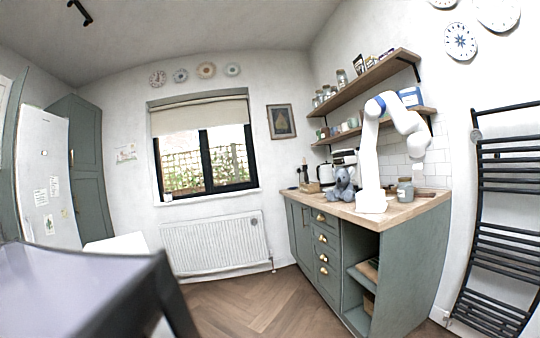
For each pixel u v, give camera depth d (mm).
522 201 208
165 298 159
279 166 1933
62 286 88
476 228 455
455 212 641
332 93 1427
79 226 1033
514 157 233
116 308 89
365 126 782
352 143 1521
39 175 599
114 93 1542
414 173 621
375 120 729
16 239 143
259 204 1899
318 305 1220
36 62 495
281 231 1951
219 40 1581
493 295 264
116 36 1007
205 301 1419
